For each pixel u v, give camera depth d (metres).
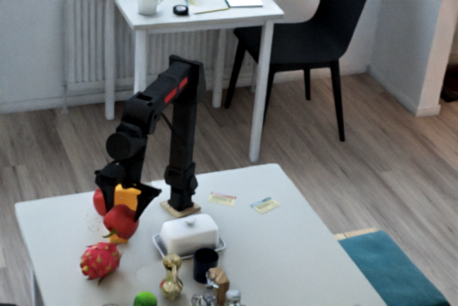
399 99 4.709
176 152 2.321
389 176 4.086
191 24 3.559
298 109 4.558
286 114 4.503
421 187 4.030
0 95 4.231
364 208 3.850
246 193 2.547
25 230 2.318
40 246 2.267
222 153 4.136
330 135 4.360
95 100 4.426
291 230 2.414
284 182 2.612
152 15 3.561
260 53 3.816
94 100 4.423
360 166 4.139
